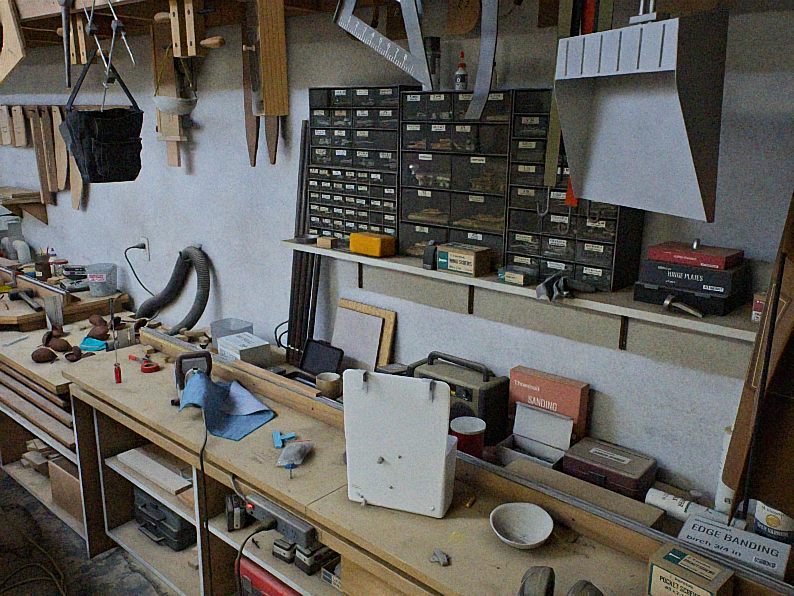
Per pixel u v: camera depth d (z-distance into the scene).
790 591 1.316
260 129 2.728
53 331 3.289
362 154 2.186
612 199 1.193
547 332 2.018
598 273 1.710
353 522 1.632
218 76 2.845
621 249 1.692
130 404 2.284
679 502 1.644
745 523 1.562
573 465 1.799
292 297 2.618
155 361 2.677
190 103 2.096
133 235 3.575
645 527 1.504
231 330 3.132
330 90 2.232
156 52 2.993
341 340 2.549
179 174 3.178
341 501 1.719
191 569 2.665
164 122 3.040
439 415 1.580
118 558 2.924
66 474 3.005
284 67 1.532
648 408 1.853
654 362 1.817
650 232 1.761
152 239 3.453
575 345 1.964
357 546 1.692
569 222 1.347
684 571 1.331
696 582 1.308
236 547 2.254
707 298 1.516
